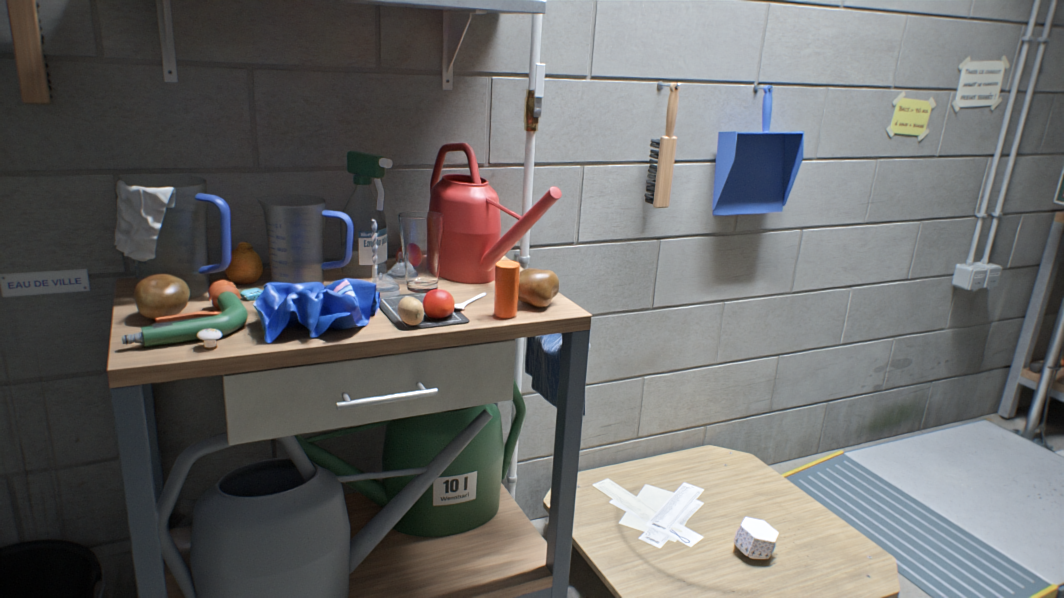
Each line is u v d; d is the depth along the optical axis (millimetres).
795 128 2111
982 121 2424
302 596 1387
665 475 2167
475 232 1535
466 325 1351
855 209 2312
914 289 2550
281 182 1578
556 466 1551
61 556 1569
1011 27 2342
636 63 1837
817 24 2028
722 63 1941
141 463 1170
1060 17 2421
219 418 1683
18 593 1566
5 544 1578
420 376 1331
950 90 2323
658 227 2022
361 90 1586
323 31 1519
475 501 1724
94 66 1377
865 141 2239
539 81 1663
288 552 1345
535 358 1716
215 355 1173
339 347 1245
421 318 1315
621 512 1985
